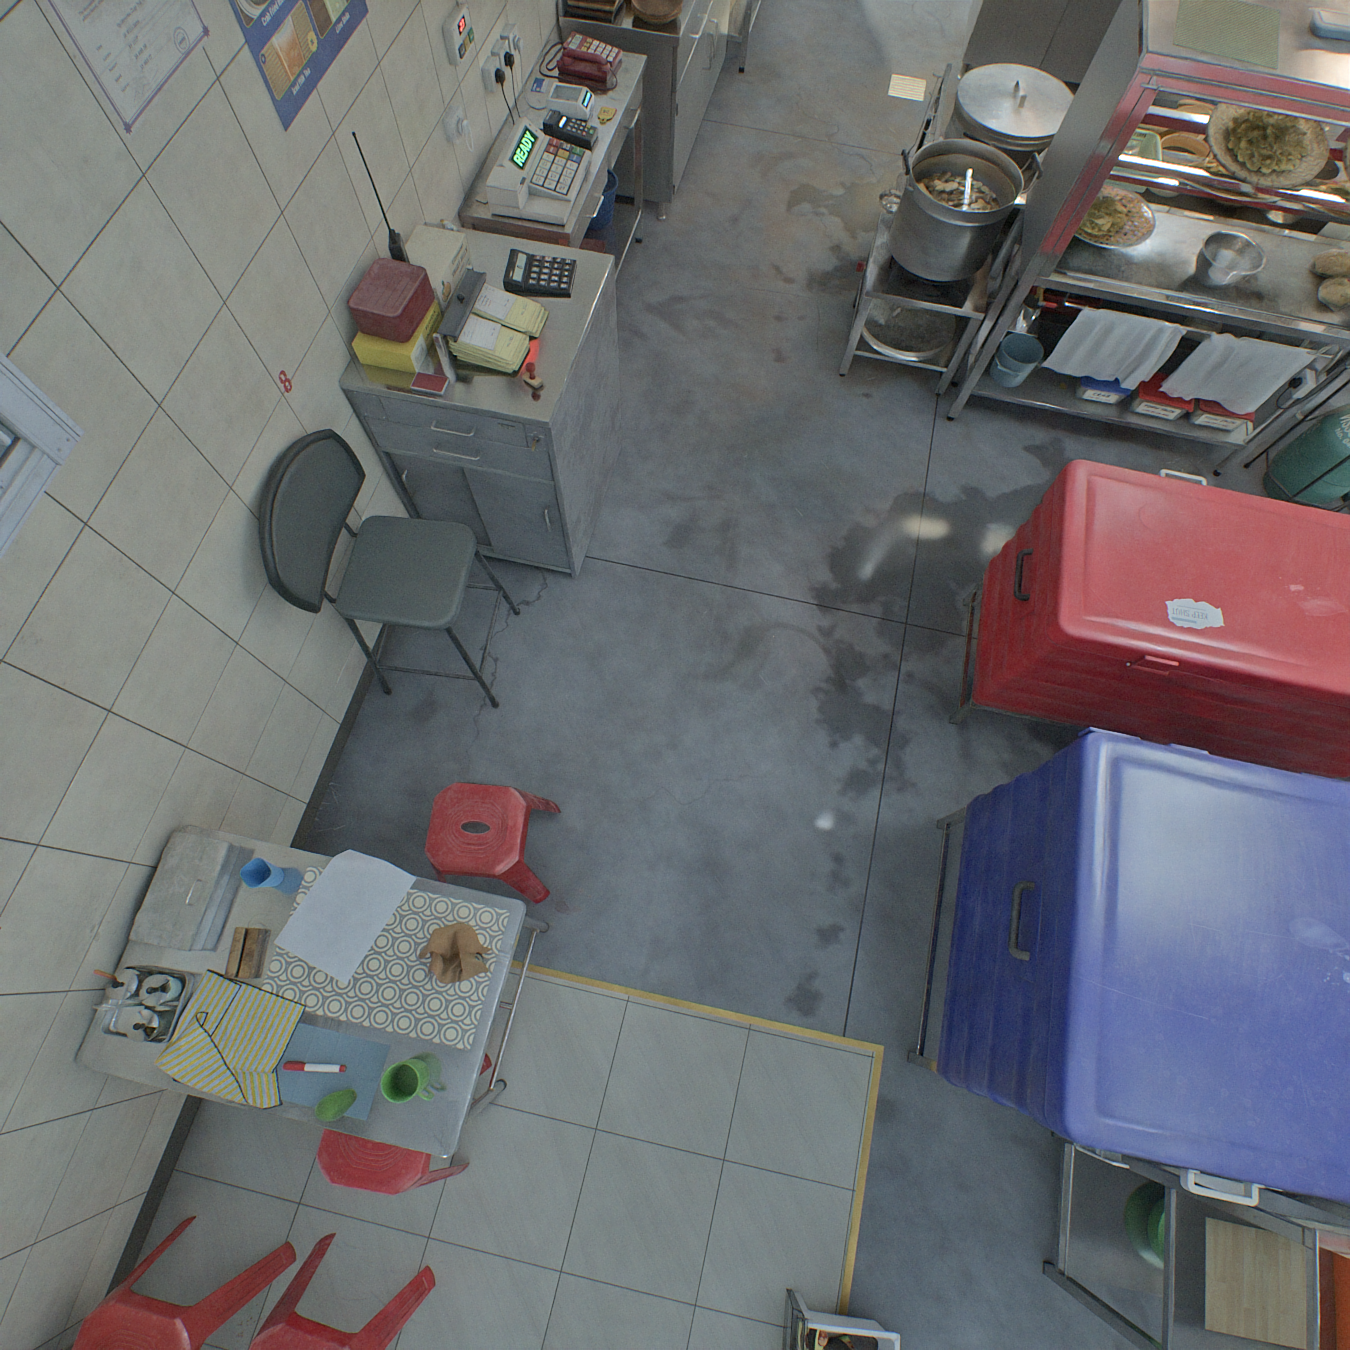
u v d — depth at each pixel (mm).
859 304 3213
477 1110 2004
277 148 1722
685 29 3098
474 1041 1798
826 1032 2513
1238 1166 1460
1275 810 1727
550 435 2224
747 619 3059
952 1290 2258
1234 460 3290
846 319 3667
